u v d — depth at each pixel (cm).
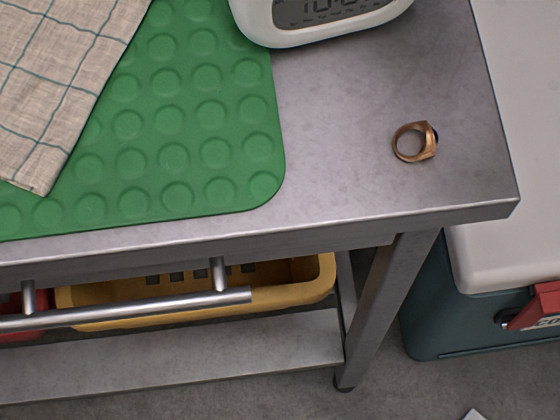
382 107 54.1
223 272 59.8
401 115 53.9
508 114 95.5
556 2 100.6
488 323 108.1
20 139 52.6
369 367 128.9
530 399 127.0
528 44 98.6
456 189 52.2
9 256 50.9
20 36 55.1
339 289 112.5
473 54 55.4
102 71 53.6
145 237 51.3
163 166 52.4
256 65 54.7
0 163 51.7
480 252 90.1
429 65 55.2
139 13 55.3
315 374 128.6
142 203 51.6
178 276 113.0
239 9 50.9
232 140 53.0
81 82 53.4
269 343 109.9
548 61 97.8
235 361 109.2
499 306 99.9
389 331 130.7
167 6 56.3
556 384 127.7
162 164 52.5
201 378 108.4
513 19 99.8
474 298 94.8
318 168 52.7
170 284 112.2
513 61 97.8
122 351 109.6
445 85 54.7
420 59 55.3
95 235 51.3
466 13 56.5
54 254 50.9
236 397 127.5
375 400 127.2
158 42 55.4
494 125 53.7
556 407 126.5
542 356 129.2
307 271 102.3
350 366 109.6
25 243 51.2
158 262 53.6
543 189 92.5
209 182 52.0
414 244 67.1
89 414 126.6
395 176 52.5
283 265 113.0
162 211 51.4
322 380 128.3
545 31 99.2
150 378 108.5
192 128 53.3
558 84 96.8
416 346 122.2
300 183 52.4
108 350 109.7
